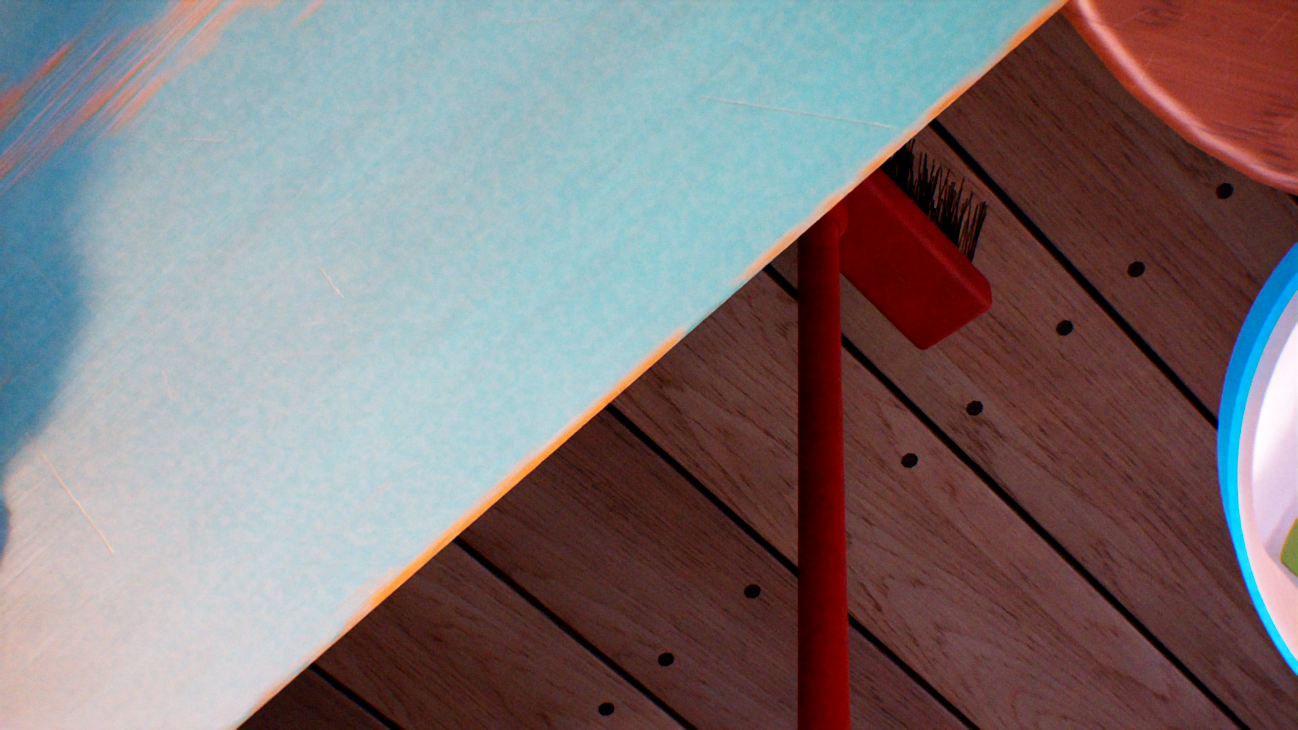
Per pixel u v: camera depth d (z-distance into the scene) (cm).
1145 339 152.5
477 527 152.4
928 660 162.8
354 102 36.3
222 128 36.2
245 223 37.0
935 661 162.9
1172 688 167.1
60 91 35.5
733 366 149.2
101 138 36.0
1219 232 149.4
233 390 38.4
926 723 165.5
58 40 35.1
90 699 41.0
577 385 39.2
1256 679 167.9
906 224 132.8
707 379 149.4
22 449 38.4
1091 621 163.2
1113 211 147.6
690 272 38.5
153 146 36.1
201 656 40.8
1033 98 143.0
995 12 37.0
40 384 37.9
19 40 35.0
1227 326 152.9
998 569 159.8
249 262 37.3
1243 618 165.0
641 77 36.7
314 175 36.8
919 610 160.6
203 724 41.5
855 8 36.7
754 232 38.3
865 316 148.8
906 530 157.2
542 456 39.9
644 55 36.6
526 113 36.8
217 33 35.4
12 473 38.6
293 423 38.8
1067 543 159.6
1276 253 150.7
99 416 38.3
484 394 39.1
